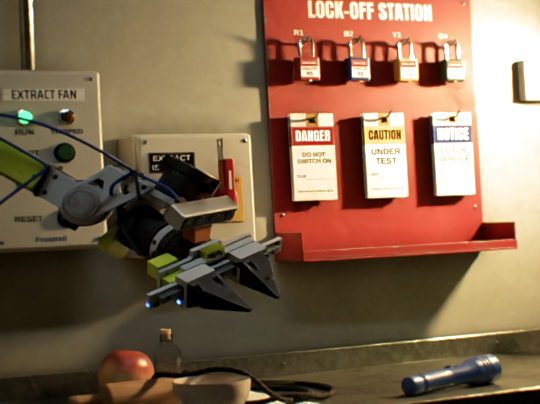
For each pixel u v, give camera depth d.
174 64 2.036
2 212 1.798
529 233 2.305
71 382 1.936
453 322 2.232
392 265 2.186
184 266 1.505
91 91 1.858
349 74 2.124
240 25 2.085
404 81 2.170
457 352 2.219
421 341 2.190
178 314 2.024
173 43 2.036
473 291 2.251
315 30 2.134
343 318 2.144
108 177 1.568
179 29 2.041
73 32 1.969
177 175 1.579
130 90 2.004
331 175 2.114
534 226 2.310
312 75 2.093
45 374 1.920
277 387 1.901
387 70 2.188
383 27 2.188
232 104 2.075
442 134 2.205
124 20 2.004
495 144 2.281
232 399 1.659
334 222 2.136
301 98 2.119
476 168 2.256
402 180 2.169
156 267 1.498
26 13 1.889
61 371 1.942
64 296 1.949
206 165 1.960
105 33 1.990
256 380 1.726
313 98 2.128
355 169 2.156
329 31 2.145
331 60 2.145
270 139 2.094
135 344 1.993
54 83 1.835
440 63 2.213
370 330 2.164
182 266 1.505
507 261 2.283
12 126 1.808
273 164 2.094
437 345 2.203
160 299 1.475
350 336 2.148
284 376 2.071
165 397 1.774
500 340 2.257
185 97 2.042
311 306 2.120
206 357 2.041
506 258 2.282
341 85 2.151
